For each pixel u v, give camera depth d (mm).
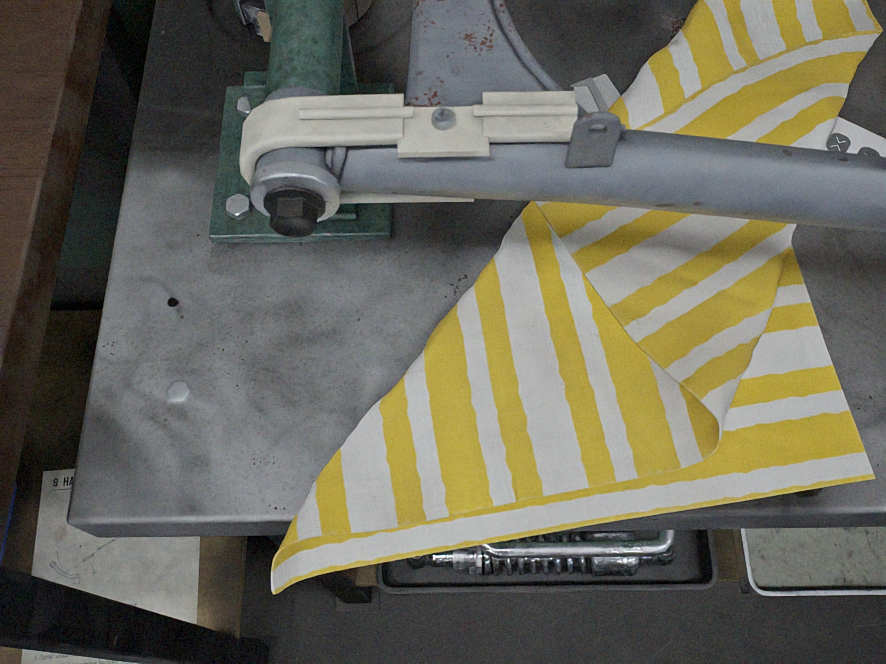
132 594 1032
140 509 420
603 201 347
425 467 423
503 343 445
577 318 455
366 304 464
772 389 437
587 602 1208
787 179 329
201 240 484
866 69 524
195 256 479
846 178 327
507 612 1204
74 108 536
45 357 1166
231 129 506
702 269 464
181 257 479
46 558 1052
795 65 504
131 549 1054
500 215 486
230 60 538
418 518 413
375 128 329
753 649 1177
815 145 466
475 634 1193
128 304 468
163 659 765
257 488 423
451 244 479
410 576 1031
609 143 320
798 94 486
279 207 334
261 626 1204
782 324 452
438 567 1035
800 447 424
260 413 440
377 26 547
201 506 420
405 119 333
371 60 535
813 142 466
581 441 427
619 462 422
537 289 459
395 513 413
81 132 546
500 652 1183
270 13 435
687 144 335
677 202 340
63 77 524
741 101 488
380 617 1206
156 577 1040
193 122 518
